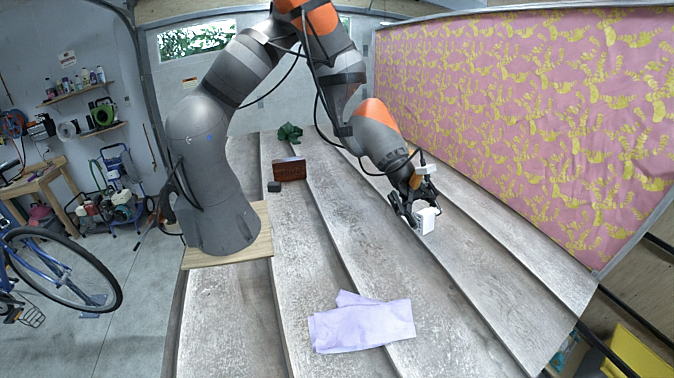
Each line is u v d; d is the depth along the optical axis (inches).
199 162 17.49
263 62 17.58
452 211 29.95
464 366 11.84
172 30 58.51
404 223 28.29
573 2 12.14
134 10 49.34
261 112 87.45
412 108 52.63
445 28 34.47
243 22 66.65
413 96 51.05
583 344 25.29
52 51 40.72
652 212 9.31
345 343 14.11
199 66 69.46
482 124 33.19
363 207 31.70
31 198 58.57
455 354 12.92
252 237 25.20
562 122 18.90
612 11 9.13
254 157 48.39
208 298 18.20
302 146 53.44
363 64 19.09
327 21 15.84
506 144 29.03
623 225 12.33
